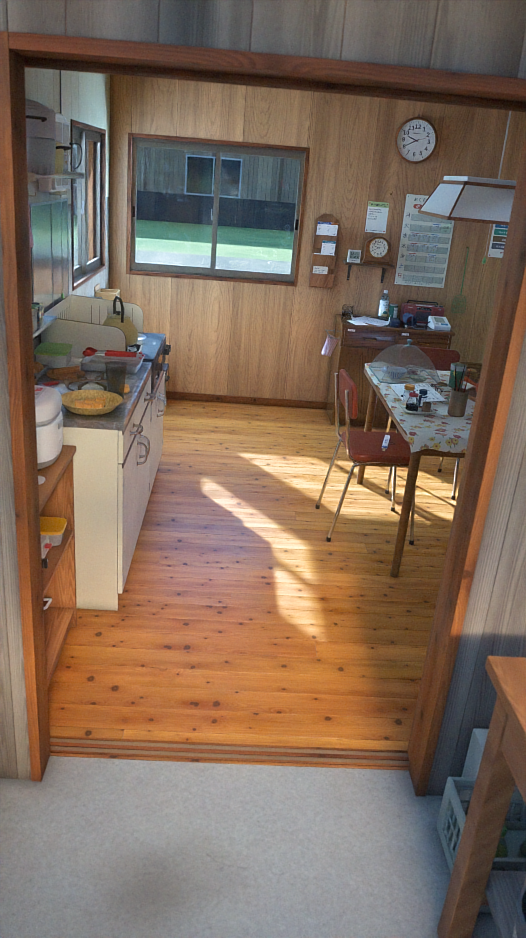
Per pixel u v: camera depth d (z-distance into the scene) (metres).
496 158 5.085
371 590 3.249
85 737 2.276
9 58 1.415
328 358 5.591
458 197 3.061
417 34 1.423
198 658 2.701
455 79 1.449
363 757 2.291
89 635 2.777
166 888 1.819
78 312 4.050
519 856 1.838
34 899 1.760
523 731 1.294
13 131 1.475
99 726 2.332
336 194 5.148
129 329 3.552
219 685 2.568
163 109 4.912
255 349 5.549
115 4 1.389
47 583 2.316
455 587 1.930
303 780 2.189
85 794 2.074
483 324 5.525
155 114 4.922
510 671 1.447
